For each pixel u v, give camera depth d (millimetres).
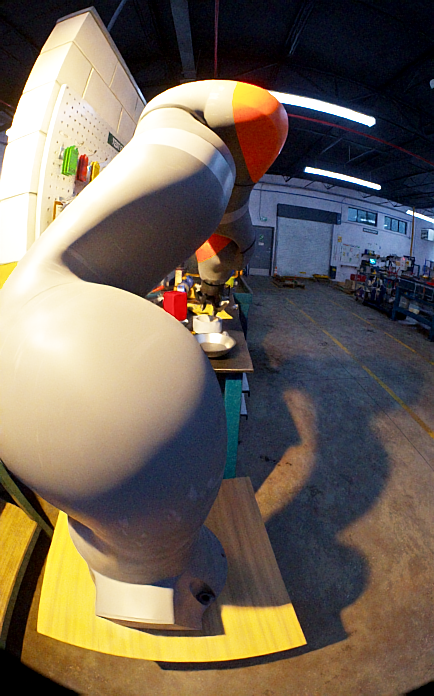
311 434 1685
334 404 2055
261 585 249
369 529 888
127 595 132
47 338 95
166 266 232
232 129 278
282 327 4051
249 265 10609
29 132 391
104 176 162
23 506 519
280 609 202
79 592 167
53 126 432
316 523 976
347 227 10418
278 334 3721
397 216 10375
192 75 2342
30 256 139
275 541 886
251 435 1667
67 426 83
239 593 234
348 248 10708
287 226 10200
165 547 123
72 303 115
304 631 406
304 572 706
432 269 9706
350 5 853
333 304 6093
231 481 483
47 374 87
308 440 1623
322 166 7529
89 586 187
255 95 248
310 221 10207
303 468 1370
